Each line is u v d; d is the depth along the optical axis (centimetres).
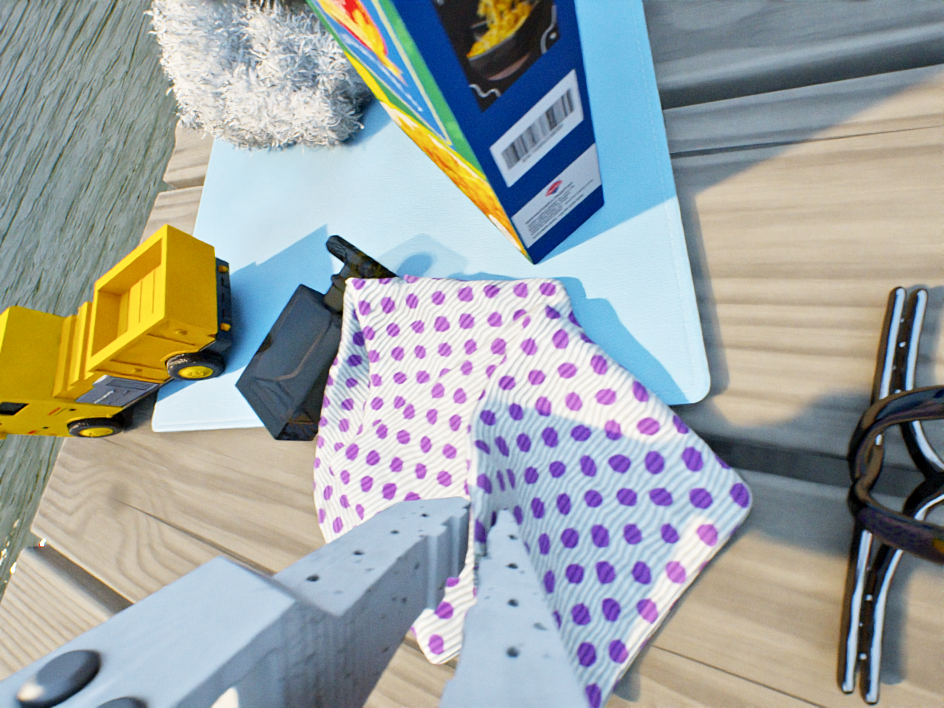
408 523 8.9
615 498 12.7
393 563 7.5
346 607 6.3
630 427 12.5
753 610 11.4
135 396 23.6
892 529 7.9
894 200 12.5
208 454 22.5
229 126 23.7
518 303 15.0
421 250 19.1
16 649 25.0
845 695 10.3
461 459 14.9
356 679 6.7
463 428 15.0
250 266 24.4
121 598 24.0
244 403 21.4
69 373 21.9
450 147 12.5
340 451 16.5
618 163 16.1
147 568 22.1
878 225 12.5
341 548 7.8
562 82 10.3
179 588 5.3
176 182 33.4
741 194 14.5
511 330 14.9
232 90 21.6
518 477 12.6
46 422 23.3
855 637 9.9
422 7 7.3
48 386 21.6
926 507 9.4
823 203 13.3
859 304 12.2
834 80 15.2
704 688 11.4
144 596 21.7
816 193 13.5
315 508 18.6
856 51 14.2
